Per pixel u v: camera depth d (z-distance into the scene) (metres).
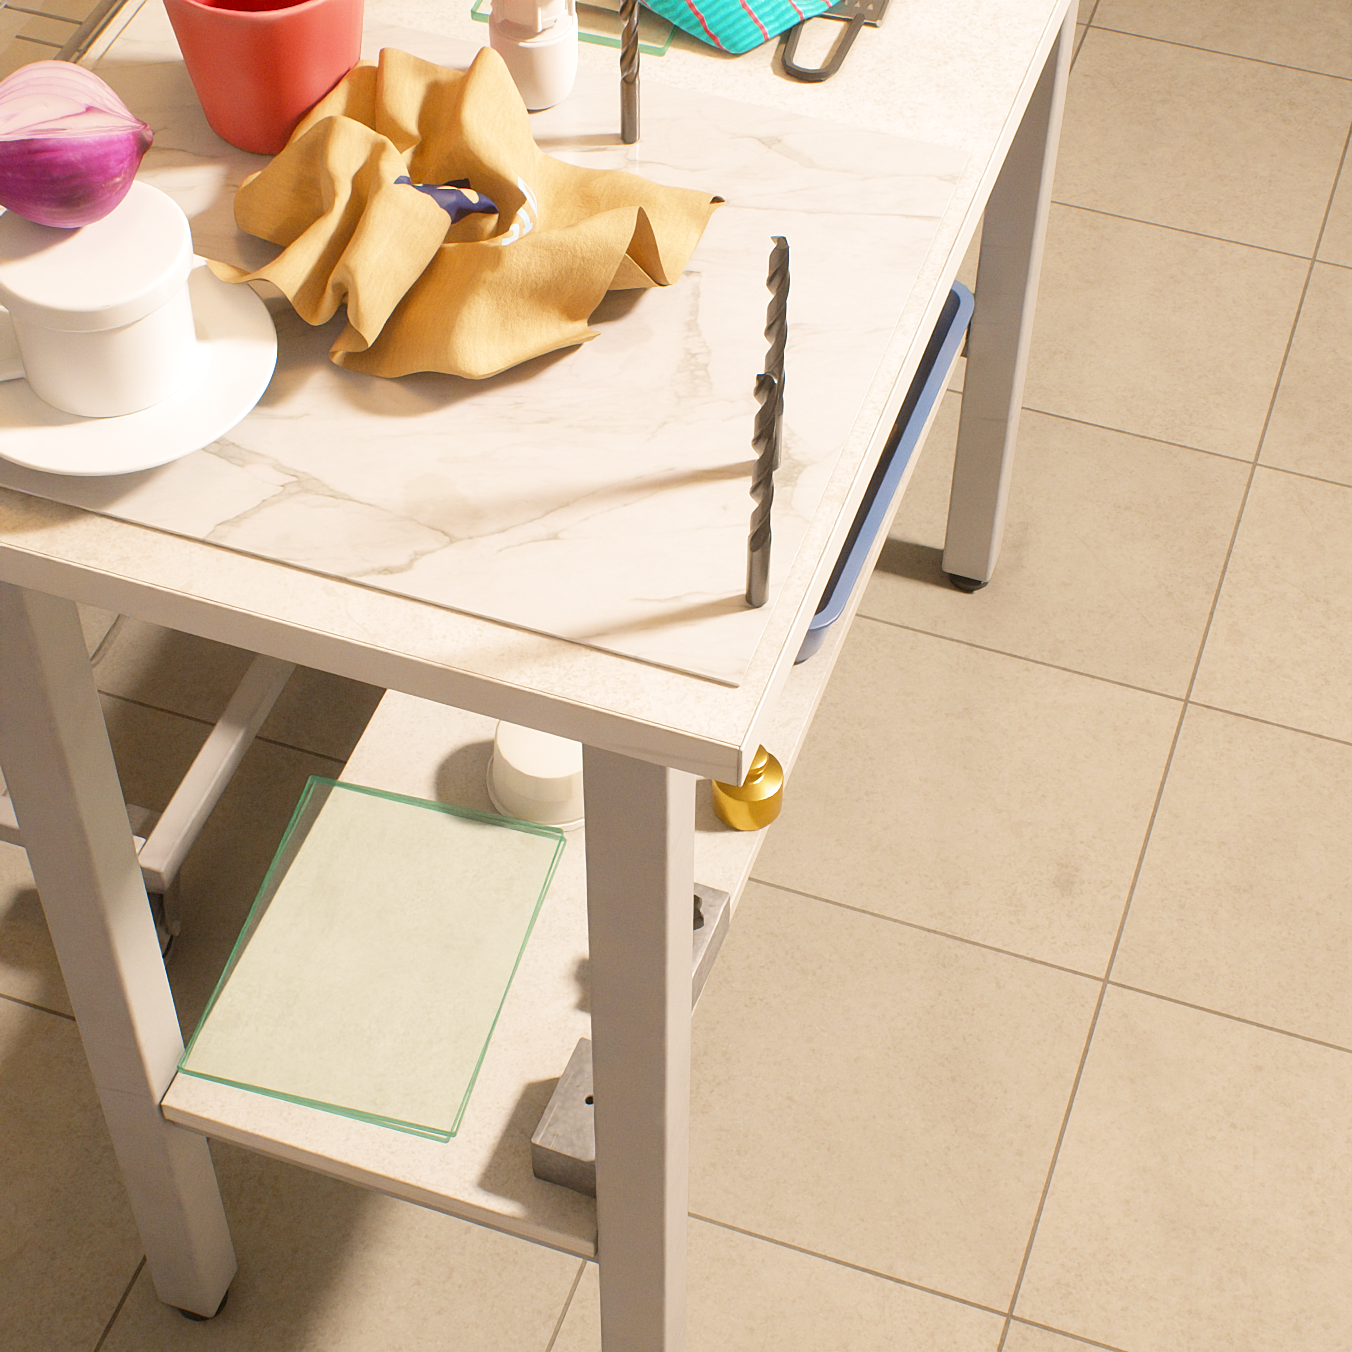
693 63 1.402
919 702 2.243
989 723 2.228
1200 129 2.746
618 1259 1.576
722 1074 2.004
